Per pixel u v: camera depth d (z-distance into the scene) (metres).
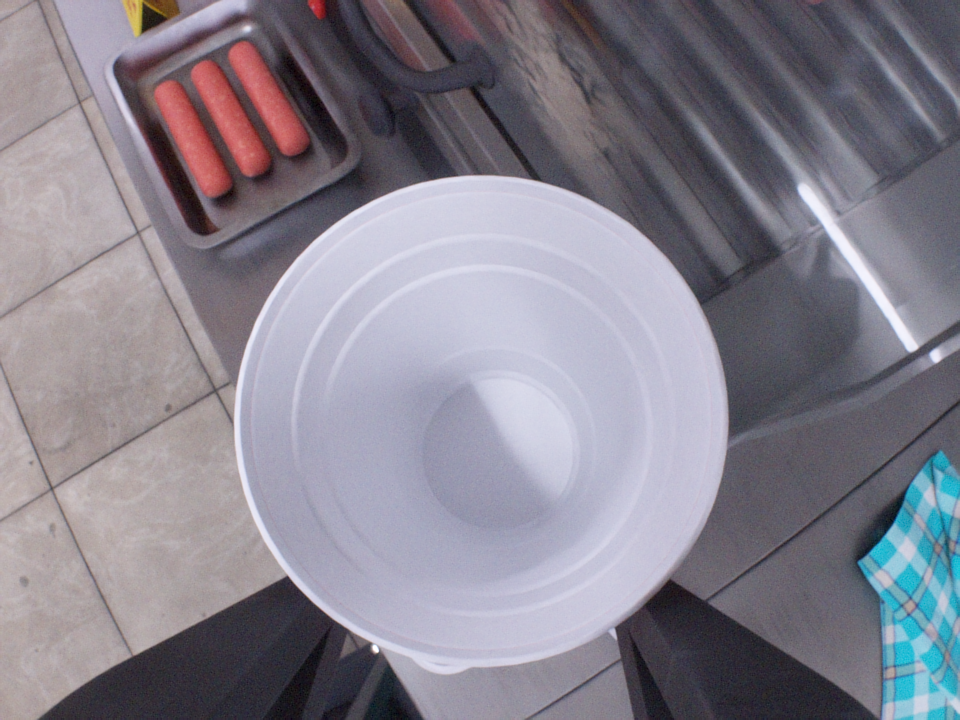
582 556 0.132
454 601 0.123
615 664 0.464
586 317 0.145
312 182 0.495
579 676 0.461
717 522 0.487
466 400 0.219
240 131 0.510
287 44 0.521
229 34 0.558
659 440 0.128
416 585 0.128
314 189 0.494
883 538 0.469
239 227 0.486
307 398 0.130
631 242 0.115
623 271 0.122
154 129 0.534
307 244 0.522
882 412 0.509
